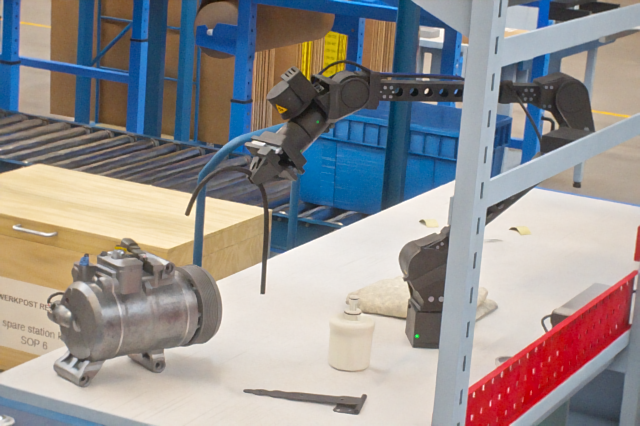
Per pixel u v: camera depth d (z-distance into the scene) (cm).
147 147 627.1
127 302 273.0
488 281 350.1
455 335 233.3
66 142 617.1
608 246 385.3
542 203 422.2
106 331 269.6
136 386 275.0
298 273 345.7
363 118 533.7
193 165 599.7
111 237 447.7
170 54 828.5
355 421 266.8
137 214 472.4
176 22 822.9
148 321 274.6
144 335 275.1
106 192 494.6
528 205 419.0
